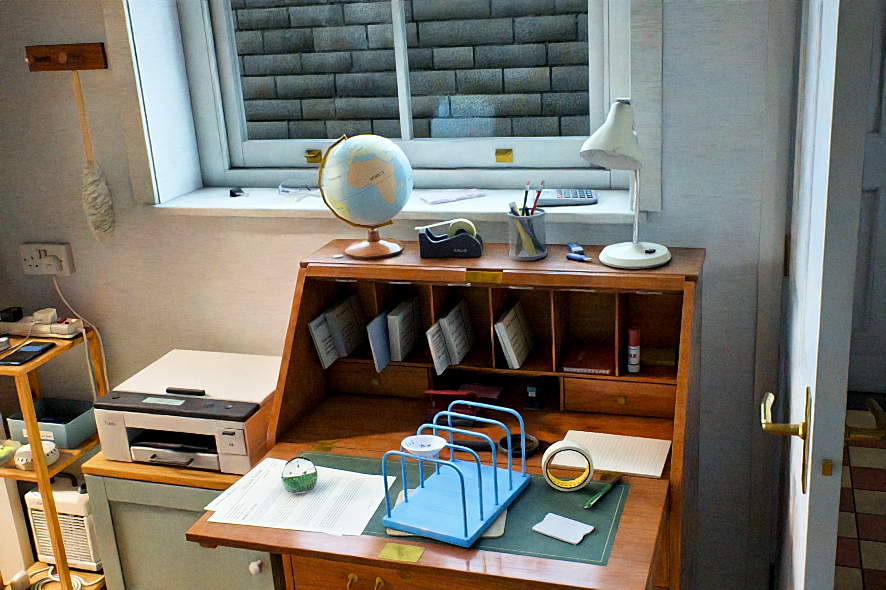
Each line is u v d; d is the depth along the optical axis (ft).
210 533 5.770
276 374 7.753
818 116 4.754
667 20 6.559
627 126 6.157
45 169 8.575
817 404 4.272
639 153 6.109
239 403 7.272
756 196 6.745
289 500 6.066
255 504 6.047
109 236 8.374
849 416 11.980
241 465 7.205
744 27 6.423
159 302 8.650
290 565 7.137
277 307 8.276
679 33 6.562
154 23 8.118
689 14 6.504
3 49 8.310
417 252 7.244
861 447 11.227
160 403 7.364
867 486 10.417
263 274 8.214
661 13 6.509
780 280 6.842
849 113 3.859
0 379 9.558
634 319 7.181
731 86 6.566
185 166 8.626
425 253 7.062
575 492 5.937
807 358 4.955
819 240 4.273
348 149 6.941
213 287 8.416
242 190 8.440
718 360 7.207
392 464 6.426
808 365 4.871
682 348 6.180
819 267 4.225
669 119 6.762
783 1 6.259
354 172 6.861
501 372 7.667
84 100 8.218
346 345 7.486
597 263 6.689
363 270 7.026
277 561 7.367
